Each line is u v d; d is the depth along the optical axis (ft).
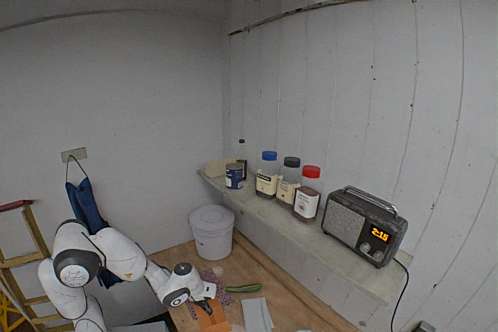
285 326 2.790
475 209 1.072
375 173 1.946
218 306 3.153
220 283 3.646
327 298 2.828
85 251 1.239
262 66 2.987
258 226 4.076
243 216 4.489
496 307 0.747
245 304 3.113
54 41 2.028
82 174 3.067
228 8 3.266
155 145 3.725
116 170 3.429
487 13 0.532
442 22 0.916
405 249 1.742
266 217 2.468
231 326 2.814
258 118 3.373
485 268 0.940
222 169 3.673
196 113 3.985
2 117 1.870
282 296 3.363
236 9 3.095
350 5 1.588
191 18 3.187
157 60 3.181
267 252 4.000
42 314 2.983
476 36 0.707
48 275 1.125
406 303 1.718
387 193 1.864
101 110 2.941
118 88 2.982
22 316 3.748
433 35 1.046
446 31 0.924
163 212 4.284
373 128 1.858
